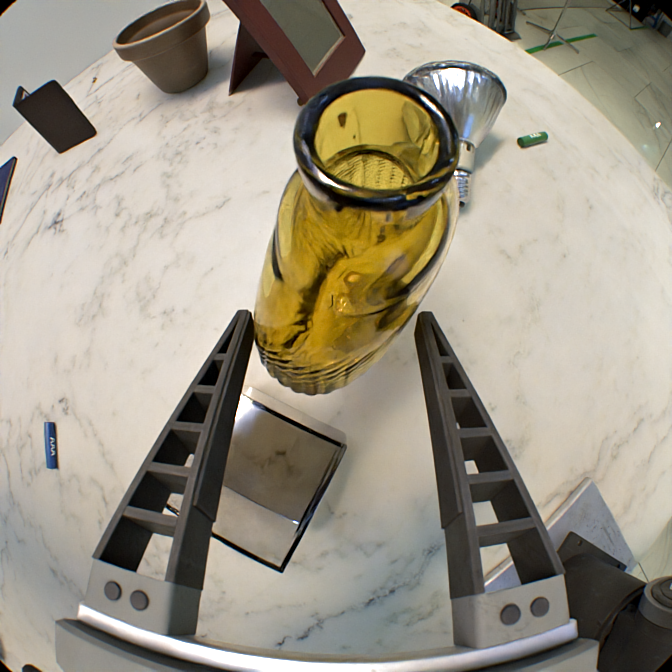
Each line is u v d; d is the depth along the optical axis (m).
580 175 0.270
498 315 0.243
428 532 0.213
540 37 1.399
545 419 0.225
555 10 1.557
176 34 0.216
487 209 0.261
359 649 0.193
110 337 0.249
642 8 1.321
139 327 0.250
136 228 0.269
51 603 0.195
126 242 0.267
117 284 0.258
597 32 1.517
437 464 0.084
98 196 0.281
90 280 0.261
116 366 0.244
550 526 0.199
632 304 0.241
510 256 0.252
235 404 0.098
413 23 0.329
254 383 0.238
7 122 0.309
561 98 0.297
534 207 0.262
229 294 0.252
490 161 0.272
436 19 0.333
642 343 0.233
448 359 0.098
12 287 0.266
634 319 0.238
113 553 0.057
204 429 0.080
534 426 0.225
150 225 0.269
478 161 0.272
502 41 0.323
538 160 0.273
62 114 0.248
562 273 0.248
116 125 0.304
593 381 0.229
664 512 0.197
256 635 0.197
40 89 0.199
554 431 0.223
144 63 0.241
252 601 0.204
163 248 0.263
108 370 0.243
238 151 0.281
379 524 0.216
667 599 0.075
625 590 0.116
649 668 0.053
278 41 0.209
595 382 0.229
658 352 0.230
